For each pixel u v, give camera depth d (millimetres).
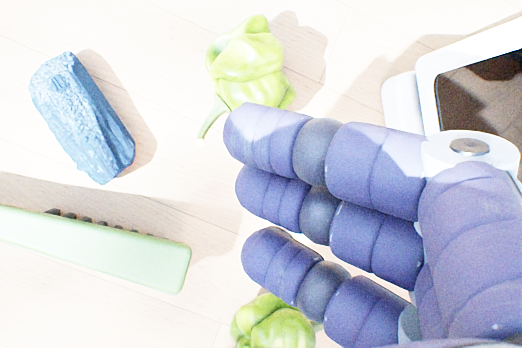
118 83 258
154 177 262
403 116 267
